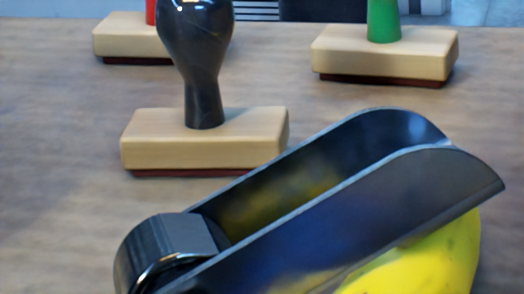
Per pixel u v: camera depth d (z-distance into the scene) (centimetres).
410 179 35.1
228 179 47.7
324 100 54.2
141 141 47.5
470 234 38.0
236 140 47.1
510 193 45.3
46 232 44.6
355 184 34.7
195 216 37.9
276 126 47.7
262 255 34.4
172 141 47.3
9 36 64.4
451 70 56.6
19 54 61.9
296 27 63.1
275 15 296.7
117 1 285.1
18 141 52.1
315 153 39.1
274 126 47.7
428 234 35.7
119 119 53.6
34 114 54.7
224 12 46.2
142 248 35.9
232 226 38.8
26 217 45.8
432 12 324.8
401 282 34.8
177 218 37.5
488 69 56.4
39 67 60.0
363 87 55.3
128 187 47.6
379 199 35.0
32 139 52.2
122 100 55.6
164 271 34.5
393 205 35.1
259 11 297.3
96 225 44.9
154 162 47.7
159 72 58.5
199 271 34.1
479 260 41.1
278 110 49.1
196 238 36.0
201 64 46.7
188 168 47.7
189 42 45.9
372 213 35.0
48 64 60.3
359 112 39.4
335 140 39.1
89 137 52.1
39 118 54.3
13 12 292.1
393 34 55.3
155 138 47.5
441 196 35.4
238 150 47.2
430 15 325.4
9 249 43.7
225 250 35.7
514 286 39.5
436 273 35.4
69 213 45.9
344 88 55.3
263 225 39.0
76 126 53.2
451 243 36.8
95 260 42.6
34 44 63.1
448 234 37.0
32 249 43.6
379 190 34.9
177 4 45.7
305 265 34.8
